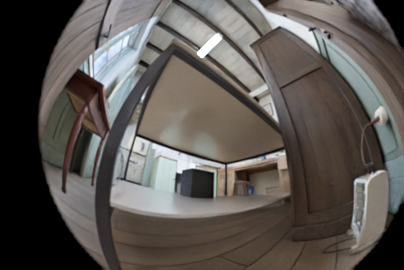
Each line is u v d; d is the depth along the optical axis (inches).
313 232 10.45
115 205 5.02
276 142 51.39
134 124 188.70
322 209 12.15
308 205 14.45
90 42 8.39
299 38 31.83
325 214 11.05
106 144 5.85
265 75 36.00
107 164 5.40
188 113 33.47
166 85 24.17
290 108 25.63
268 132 43.10
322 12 12.55
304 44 27.61
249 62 97.93
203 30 75.24
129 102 8.52
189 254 9.75
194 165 95.34
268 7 35.82
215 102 29.65
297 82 26.41
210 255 10.39
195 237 17.26
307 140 20.05
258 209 55.65
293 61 29.55
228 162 80.58
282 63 32.67
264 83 124.35
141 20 26.65
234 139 48.16
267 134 44.48
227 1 51.25
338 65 16.97
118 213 14.84
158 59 12.65
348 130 13.98
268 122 34.86
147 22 47.26
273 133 43.82
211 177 43.16
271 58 37.53
